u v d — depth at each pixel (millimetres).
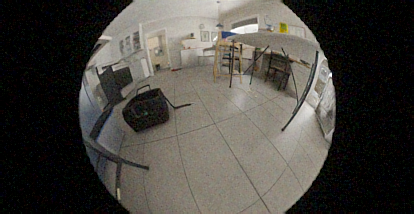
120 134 383
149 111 464
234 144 433
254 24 1149
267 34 268
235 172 295
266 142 401
